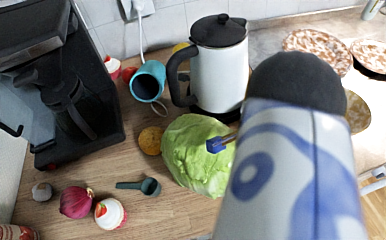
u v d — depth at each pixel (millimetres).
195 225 416
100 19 598
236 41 386
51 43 283
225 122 537
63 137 517
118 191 471
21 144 552
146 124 568
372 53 640
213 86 462
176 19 672
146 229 419
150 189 466
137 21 641
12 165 498
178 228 415
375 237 1051
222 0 653
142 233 414
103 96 581
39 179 502
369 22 752
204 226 413
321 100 111
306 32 704
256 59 669
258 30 759
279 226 58
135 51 729
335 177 67
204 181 340
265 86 126
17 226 386
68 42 435
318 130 82
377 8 719
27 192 483
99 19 597
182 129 370
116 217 393
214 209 431
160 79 530
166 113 582
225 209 79
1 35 291
